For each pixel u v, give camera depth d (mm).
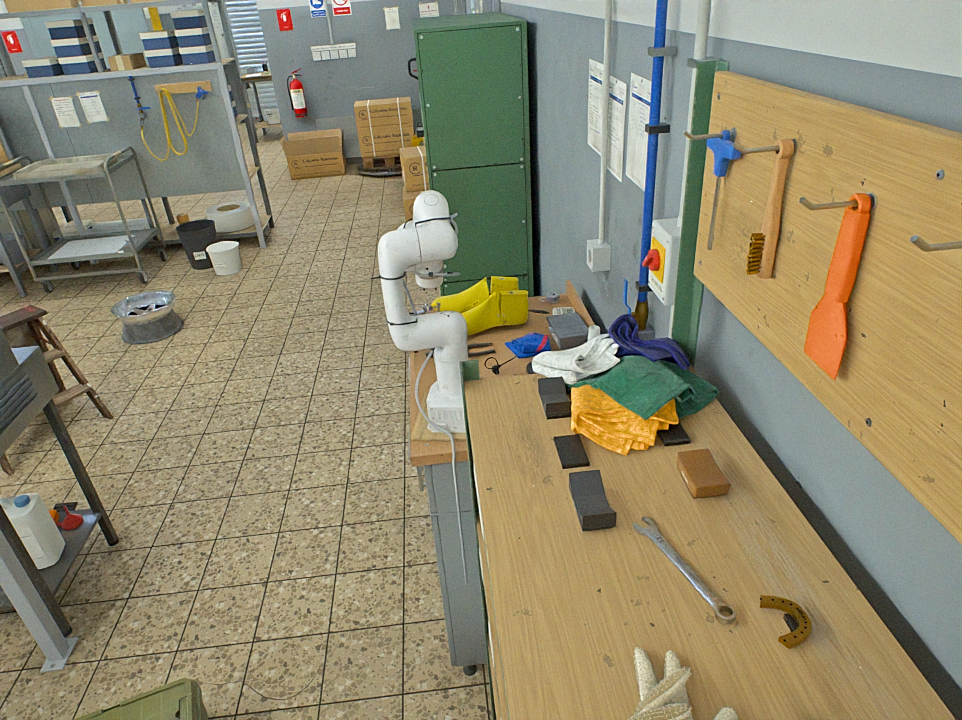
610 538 825
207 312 4474
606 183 1769
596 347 1149
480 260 2987
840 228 642
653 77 1231
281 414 3318
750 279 878
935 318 555
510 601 752
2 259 4951
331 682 2009
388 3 7196
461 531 1592
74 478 2979
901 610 733
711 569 772
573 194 2191
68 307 4719
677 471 926
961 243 478
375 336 3992
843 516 826
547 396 1085
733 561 780
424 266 1657
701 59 1028
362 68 7496
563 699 646
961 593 641
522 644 703
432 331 1461
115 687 2046
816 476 879
